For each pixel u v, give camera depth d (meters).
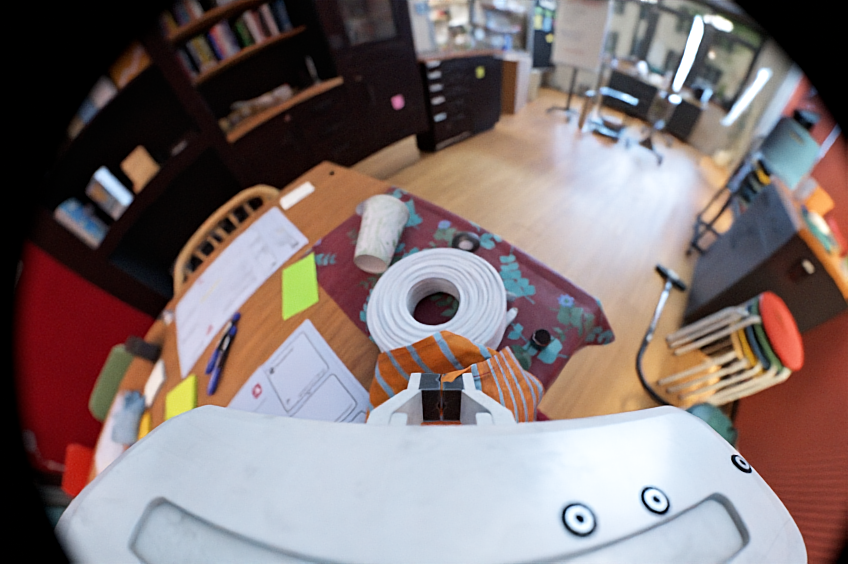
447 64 1.155
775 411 0.418
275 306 0.344
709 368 0.902
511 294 0.293
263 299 0.355
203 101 0.429
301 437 0.052
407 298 0.263
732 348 0.706
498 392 0.146
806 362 0.329
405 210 0.333
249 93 0.720
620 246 1.262
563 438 0.055
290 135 0.894
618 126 1.831
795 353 0.325
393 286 0.263
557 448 0.052
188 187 0.825
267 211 0.490
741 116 1.126
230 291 0.377
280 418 0.058
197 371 0.312
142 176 0.441
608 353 1.007
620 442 0.052
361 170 1.530
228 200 1.122
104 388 0.326
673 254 1.219
